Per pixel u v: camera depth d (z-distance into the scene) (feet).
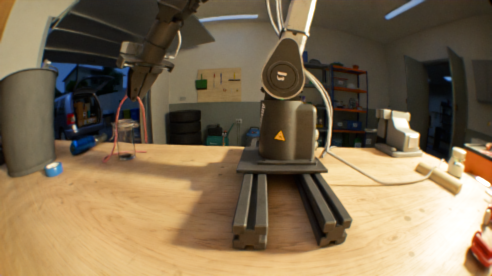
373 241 0.431
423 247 0.282
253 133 11.940
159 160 1.325
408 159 1.182
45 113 0.855
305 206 0.699
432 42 4.846
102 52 6.336
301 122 0.893
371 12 6.759
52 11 1.905
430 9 2.958
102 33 4.615
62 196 0.578
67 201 0.556
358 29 9.859
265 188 0.696
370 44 11.028
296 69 0.789
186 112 11.360
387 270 0.285
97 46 5.458
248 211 0.569
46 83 0.797
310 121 0.888
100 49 5.906
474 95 2.236
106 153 1.441
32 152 0.685
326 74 12.054
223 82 12.737
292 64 0.791
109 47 6.171
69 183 0.737
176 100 13.376
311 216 0.597
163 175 1.049
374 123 12.312
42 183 0.609
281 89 0.818
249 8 9.436
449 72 8.493
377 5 5.719
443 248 0.205
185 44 9.136
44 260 0.166
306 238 0.527
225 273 0.396
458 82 3.040
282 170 0.828
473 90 2.247
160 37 0.952
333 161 1.291
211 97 13.012
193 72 12.866
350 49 11.400
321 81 12.199
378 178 0.913
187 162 1.303
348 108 11.341
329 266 0.384
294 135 0.905
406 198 0.620
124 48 0.977
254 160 0.968
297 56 0.779
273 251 0.482
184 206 0.732
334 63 10.859
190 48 12.515
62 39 3.187
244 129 13.361
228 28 12.002
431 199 0.520
